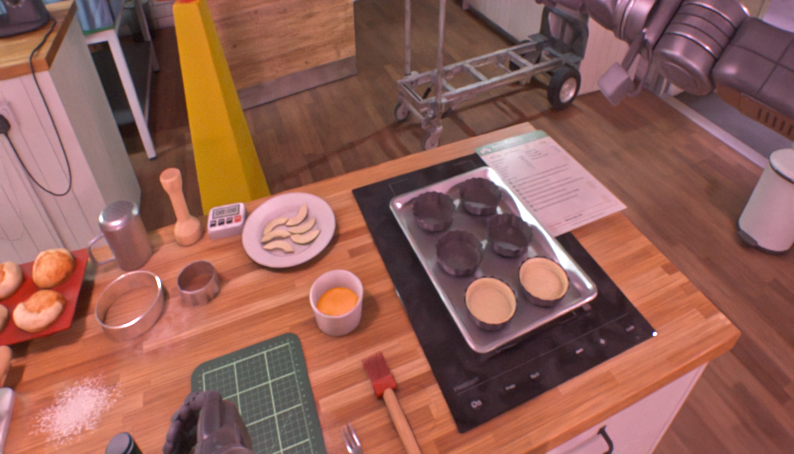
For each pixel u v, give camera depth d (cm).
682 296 77.6
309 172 267.7
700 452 151.8
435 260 84.5
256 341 73.9
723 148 275.3
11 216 181.3
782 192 198.8
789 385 167.1
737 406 162.4
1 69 153.6
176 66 375.8
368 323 75.9
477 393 66.3
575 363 69.1
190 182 264.6
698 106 310.9
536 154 107.2
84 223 195.0
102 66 323.3
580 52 297.5
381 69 358.1
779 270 206.4
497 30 406.4
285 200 95.7
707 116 301.6
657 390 69.8
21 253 190.6
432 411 65.1
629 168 263.1
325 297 77.9
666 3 45.8
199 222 90.8
